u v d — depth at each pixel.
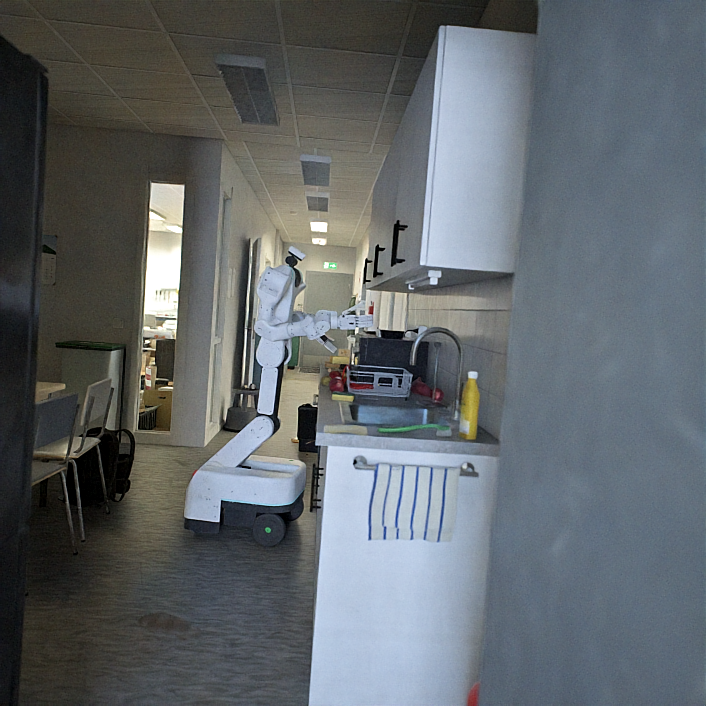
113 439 3.926
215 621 2.691
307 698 2.213
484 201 2.080
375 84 4.021
